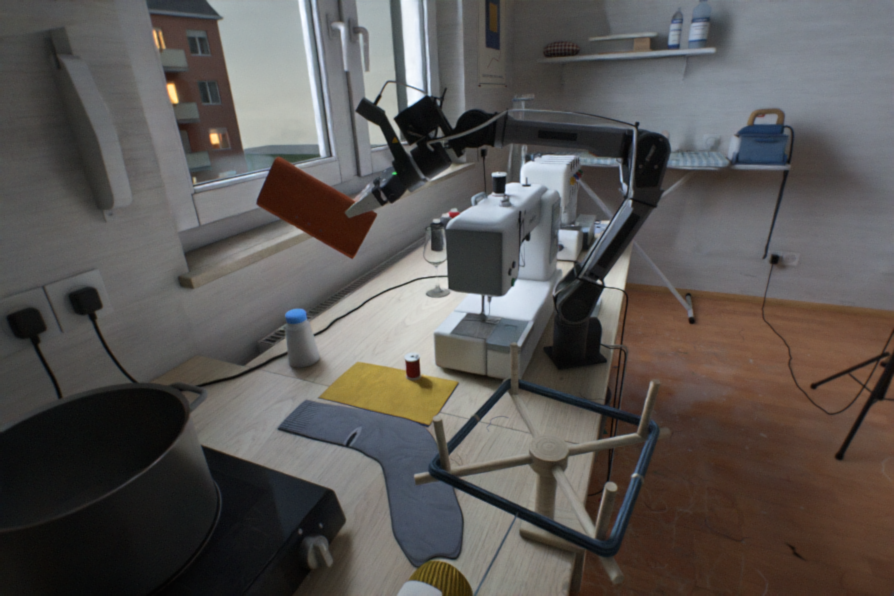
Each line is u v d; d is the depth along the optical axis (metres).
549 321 1.056
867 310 2.586
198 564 0.455
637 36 2.403
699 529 1.375
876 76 2.206
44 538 0.360
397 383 0.848
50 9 0.514
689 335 2.463
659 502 1.473
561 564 0.509
